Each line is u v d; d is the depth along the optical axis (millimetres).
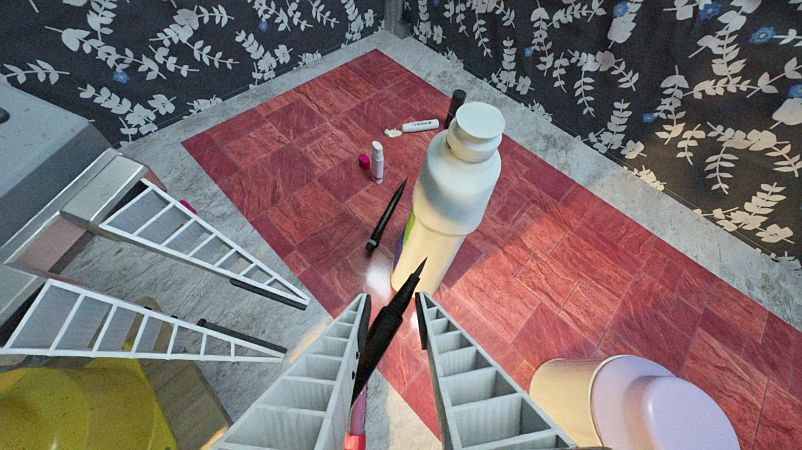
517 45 492
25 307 84
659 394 199
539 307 358
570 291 372
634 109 430
